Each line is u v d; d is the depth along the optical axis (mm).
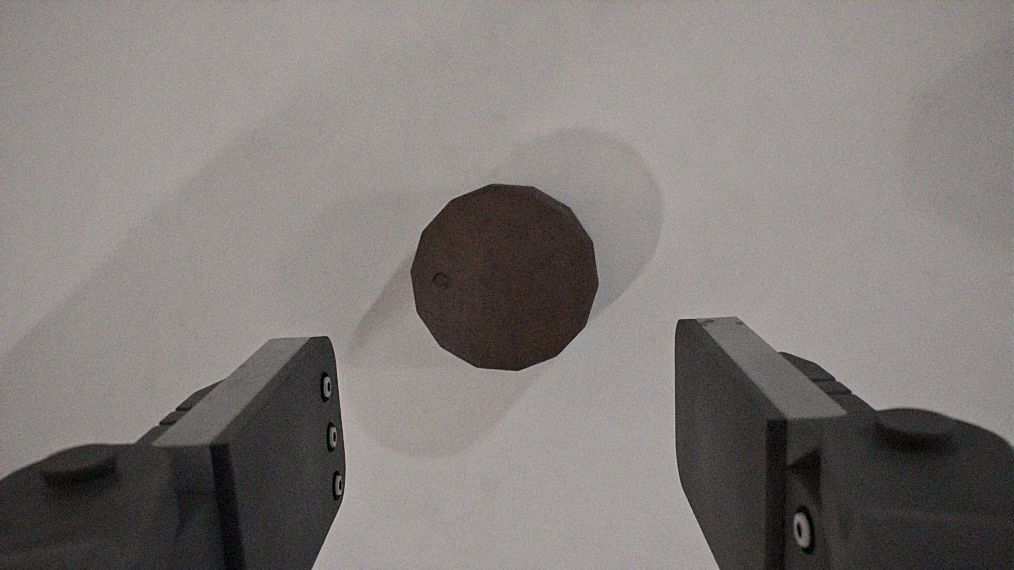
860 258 188
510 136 189
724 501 78
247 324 196
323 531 92
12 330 198
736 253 189
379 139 191
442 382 195
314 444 90
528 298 176
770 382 72
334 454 99
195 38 191
